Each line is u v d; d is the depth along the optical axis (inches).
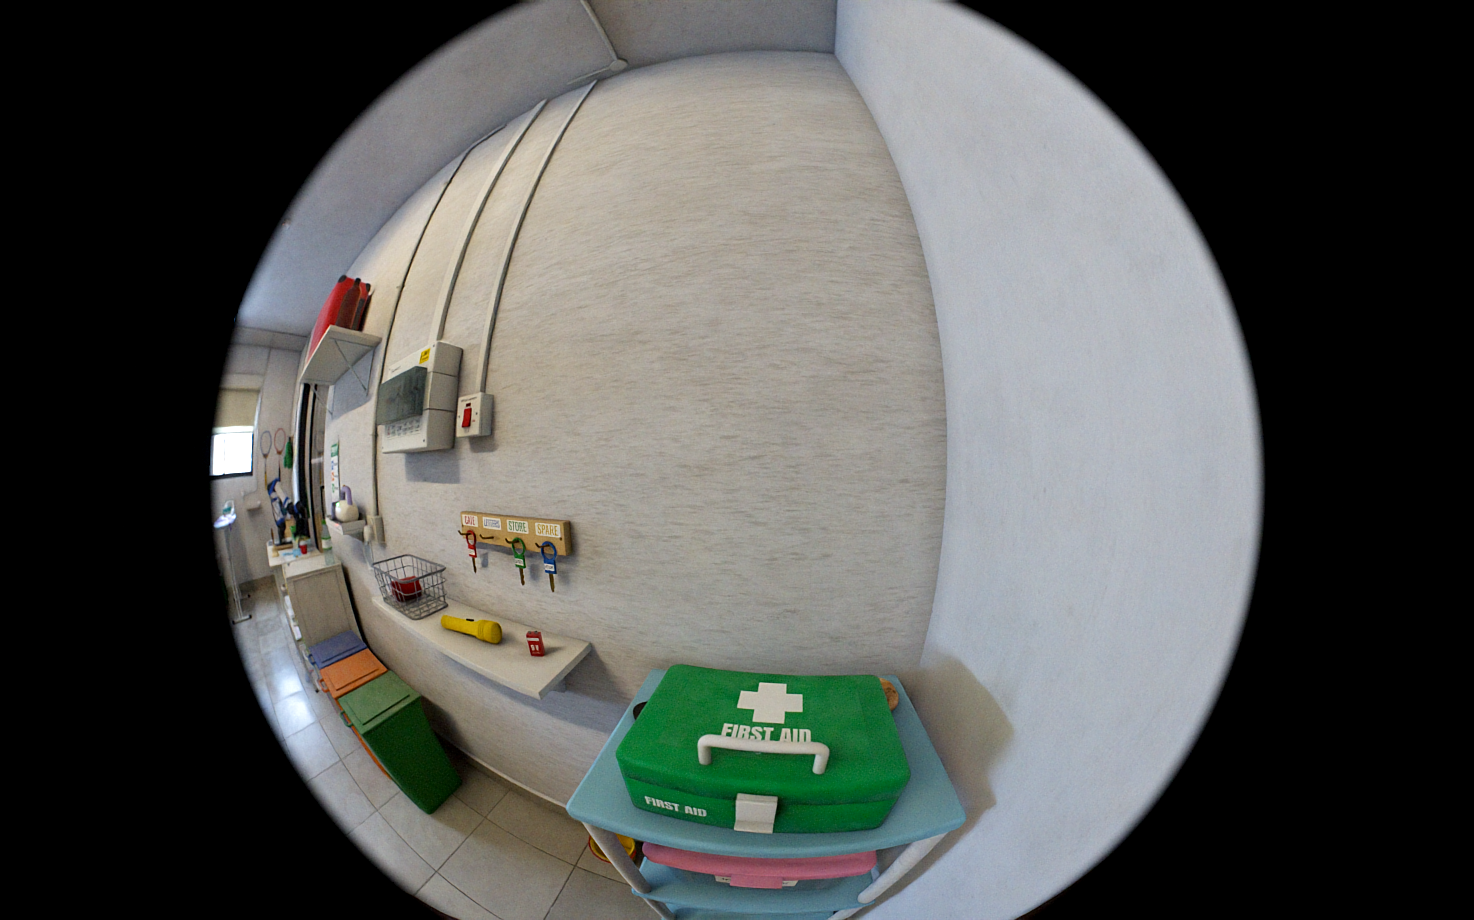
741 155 17.99
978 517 14.38
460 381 21.82
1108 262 3.56
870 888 7.40
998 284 10.39
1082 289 5.35
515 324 20.83
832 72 15.40
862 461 18.76
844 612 19.40
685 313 19.35
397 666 27.78
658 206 19.02
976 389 14.21
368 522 23.73
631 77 17.88
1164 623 2.34
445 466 22.49
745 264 18.72
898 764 7.61
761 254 18.56
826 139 17.01
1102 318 4.85
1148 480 3.89
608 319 19.93
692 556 20.22
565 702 22.50
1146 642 2.86
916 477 18.43
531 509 21.42
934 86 6.16
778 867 8.87
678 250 19.12
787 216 18.13
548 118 19.46
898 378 18.18
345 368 24.81
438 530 23.11
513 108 17.46
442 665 24.99
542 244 20.24
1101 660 4.61
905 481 18.53
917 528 18.59
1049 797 3.55
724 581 20.10
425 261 22.38
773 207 18.17
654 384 19.84
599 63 14.56
